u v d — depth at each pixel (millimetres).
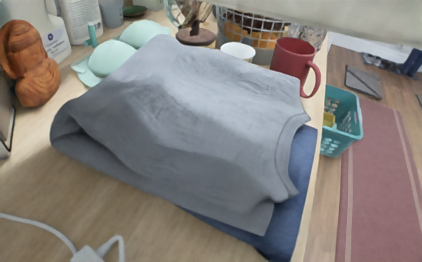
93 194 310
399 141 1758
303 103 490
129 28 604
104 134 257
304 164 334
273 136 350
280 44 492
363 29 199
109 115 269
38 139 368
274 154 325
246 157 308
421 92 2381
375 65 2675
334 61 2660
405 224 1245
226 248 275
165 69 391
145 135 286
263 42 566
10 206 281
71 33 579
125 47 512
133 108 309
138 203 307
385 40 197
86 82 477
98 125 261
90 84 474
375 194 1390
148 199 313
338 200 1356
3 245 246
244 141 325
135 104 319
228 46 510
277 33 641
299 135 379
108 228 279
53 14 505
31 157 341
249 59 474
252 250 275
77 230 272
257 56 570
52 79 435
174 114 344
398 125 1904
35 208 284
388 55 2818
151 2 796
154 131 312
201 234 285
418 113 2079
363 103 2091
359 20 196
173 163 247
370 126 1865
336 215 1284
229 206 232
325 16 205
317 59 644
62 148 298
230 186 235
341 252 1123
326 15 204
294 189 286
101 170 282
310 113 469
